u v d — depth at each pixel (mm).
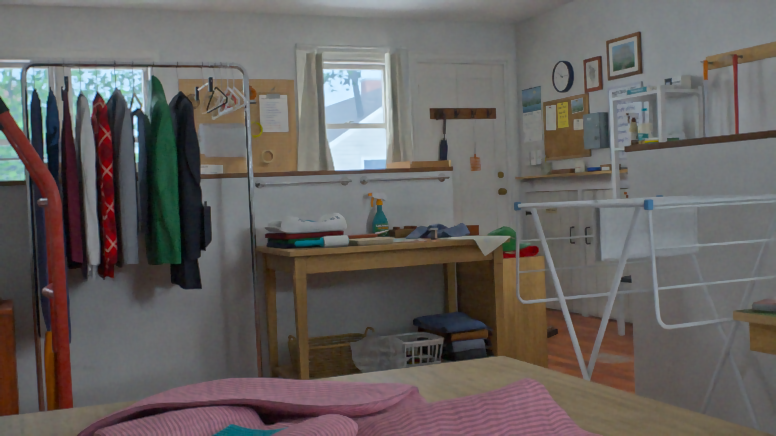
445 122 7082
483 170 7293
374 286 4363
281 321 4185
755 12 4966
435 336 4066
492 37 7288
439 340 3959
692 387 2767
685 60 5514
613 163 5708
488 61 7277
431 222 4477
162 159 3444
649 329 2947
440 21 7106
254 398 377
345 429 338
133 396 3930
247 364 4125
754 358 2522
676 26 5571
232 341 4097
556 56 6825
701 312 2714
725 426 374
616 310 6303
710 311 2678
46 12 5977
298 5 6340
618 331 5749
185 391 409
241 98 6498
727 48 5180
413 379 500
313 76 6566
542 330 4337
